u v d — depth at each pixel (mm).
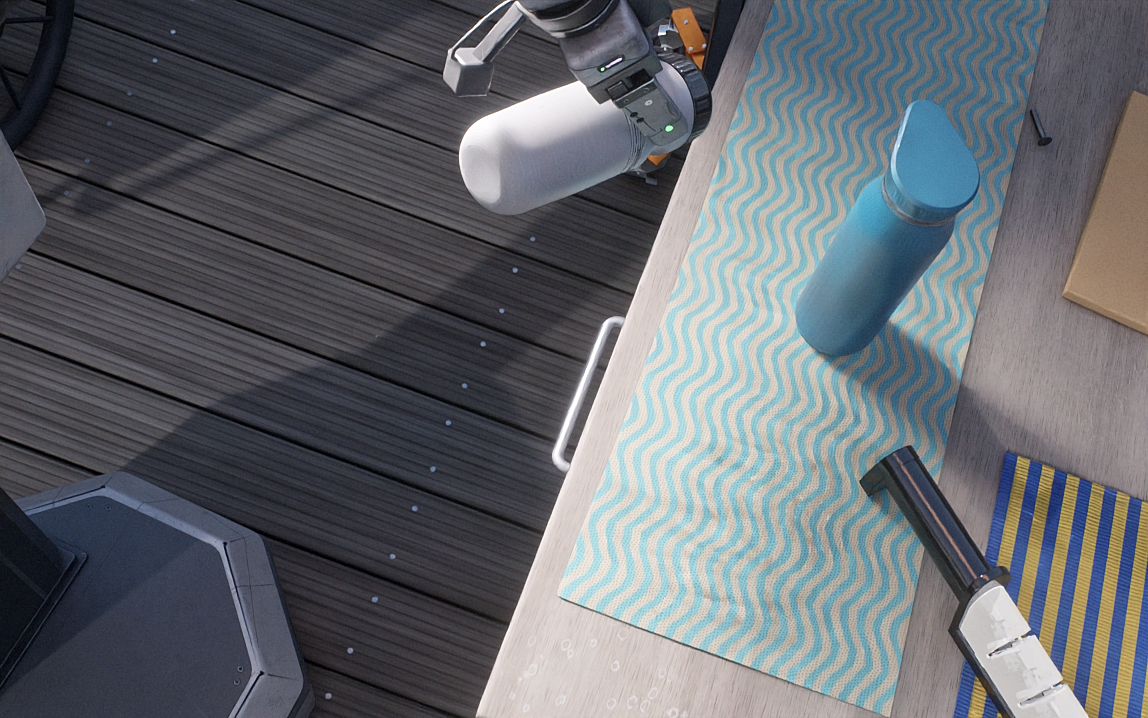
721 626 939
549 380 1947
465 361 1943
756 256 1086
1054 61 1230
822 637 946
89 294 1910
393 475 1850
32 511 1507
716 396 1022
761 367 1039
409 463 1859
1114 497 1028
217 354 1894
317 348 1920
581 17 746
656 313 1050
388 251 2009
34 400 1826
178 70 2106
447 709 1714
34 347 1876
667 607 940
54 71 2016
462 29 2222
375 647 1737
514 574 1807
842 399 1036
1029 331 1090
